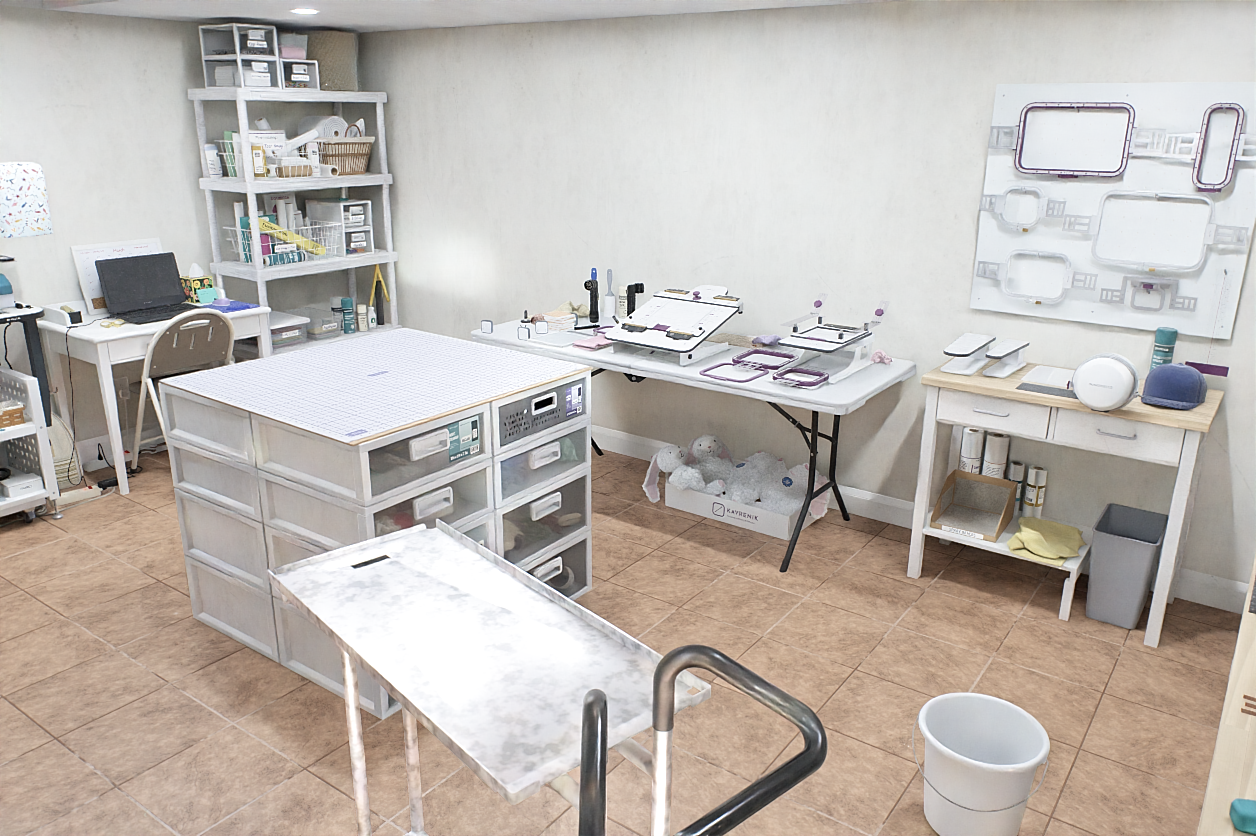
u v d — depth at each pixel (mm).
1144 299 3309
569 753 1213
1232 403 3253
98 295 4547
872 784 2508
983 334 3690
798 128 3926
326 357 3326
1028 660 3086
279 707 2805
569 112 4589
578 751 1217
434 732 1244
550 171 4746
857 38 3695
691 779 2520
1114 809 2426
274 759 2581
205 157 4824
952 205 3639
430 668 1395
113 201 4591
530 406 3039
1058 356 3547
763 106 3993
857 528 4055
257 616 3061
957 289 3706
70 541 3862
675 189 4345
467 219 5163
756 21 3919
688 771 2550
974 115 3513
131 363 4810
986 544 3435
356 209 5240
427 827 2342
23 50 4163
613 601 3431
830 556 3797
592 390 4938
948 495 3714
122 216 4639
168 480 4503
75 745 2630
